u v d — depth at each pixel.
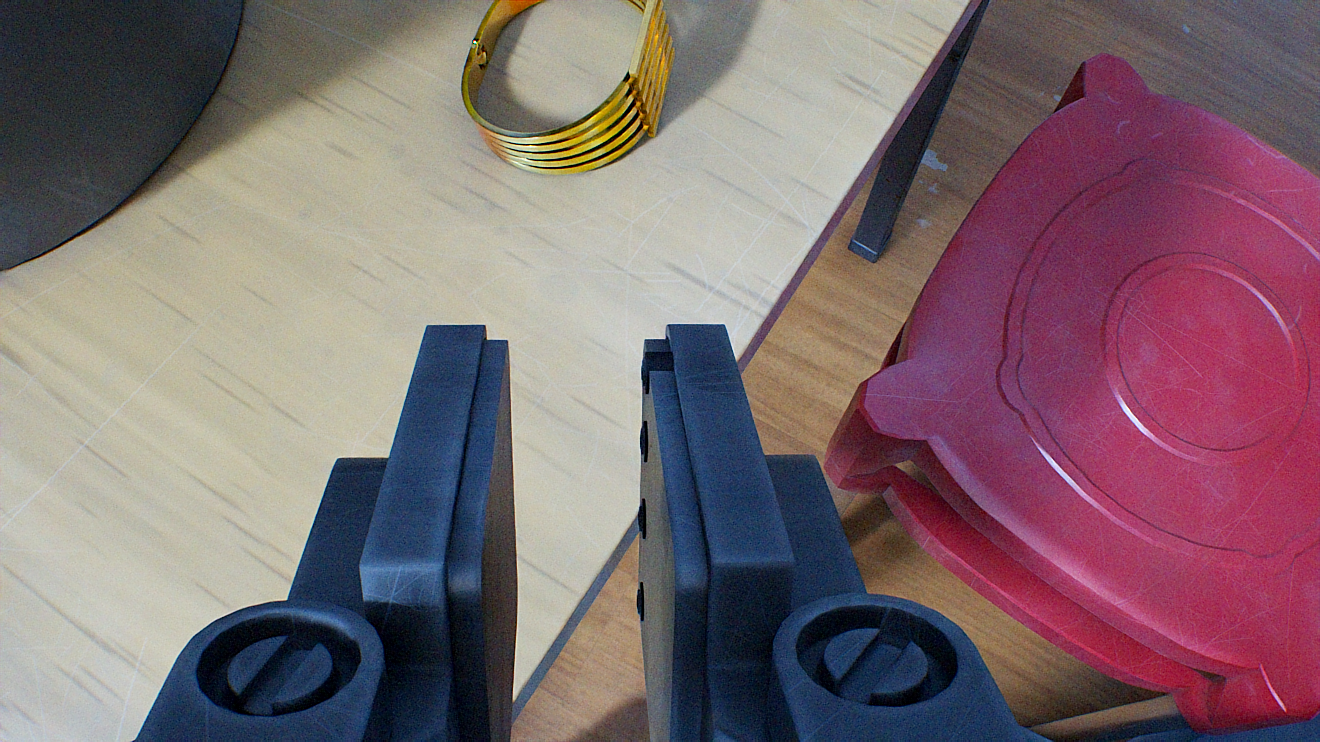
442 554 0.070
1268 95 1.221
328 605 0.069
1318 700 0.532
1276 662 0.539
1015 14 1.243
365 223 0.299
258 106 0.311
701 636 0.074
